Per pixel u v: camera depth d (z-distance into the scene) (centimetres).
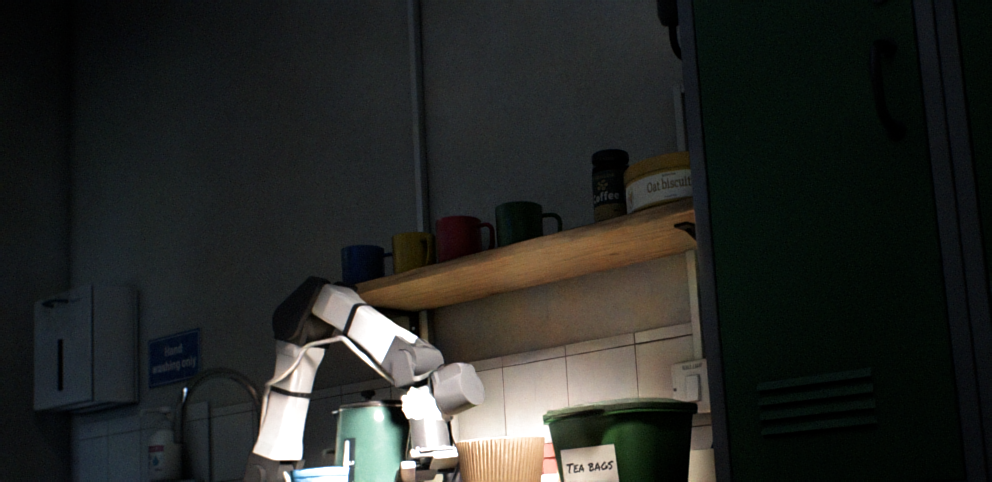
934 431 103.8
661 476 125.1
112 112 282.0
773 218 115.6
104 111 284.4
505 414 194.8
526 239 179.6
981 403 101.4
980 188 102.9
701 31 122.6
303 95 236.3
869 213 109.3
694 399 167.0
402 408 173.2
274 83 242.7
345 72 228.7
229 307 246.5
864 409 108.1
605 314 184.4
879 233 108.5
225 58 254.3
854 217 110.2
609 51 187.9
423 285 185.8
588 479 126.2
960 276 103.4
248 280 243.1
